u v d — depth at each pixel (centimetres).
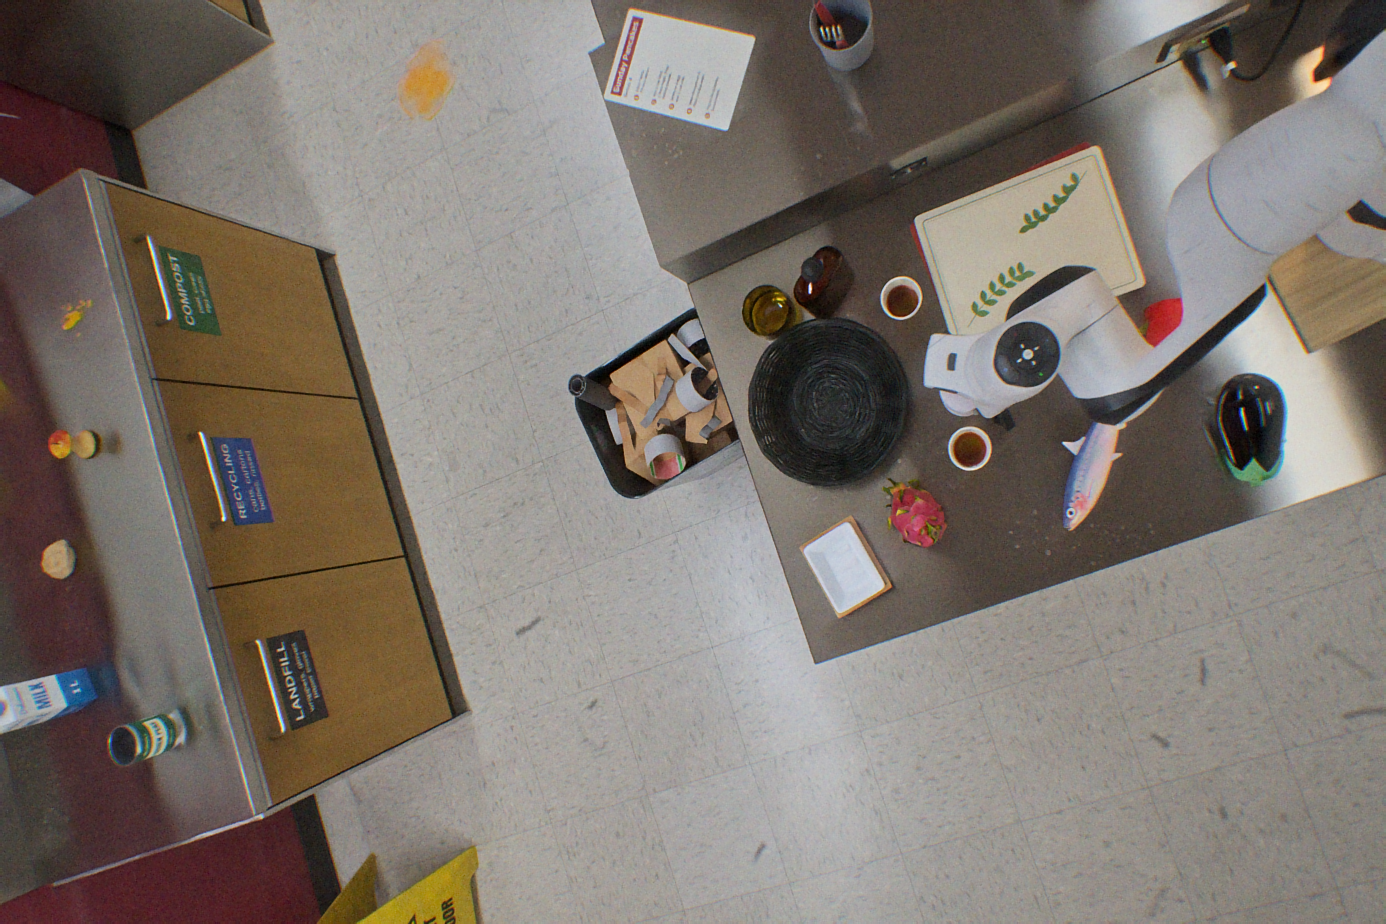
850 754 247.7
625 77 153.7
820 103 144.6
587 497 269.8
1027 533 149.4
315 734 218.6
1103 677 229.9
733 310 163.6
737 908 256.3
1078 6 133.9
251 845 268.8
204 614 197.7
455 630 282.0
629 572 266.0
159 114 315.7
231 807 194.1
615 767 266.9
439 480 283.8
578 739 270.2
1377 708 212.8
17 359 212.2
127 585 202.4
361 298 292.2
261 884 267.4
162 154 315.6
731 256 159.8
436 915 263.6
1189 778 224.1
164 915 237.3
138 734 188.5
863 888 246.5
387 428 289.2
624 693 266.2
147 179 317.4
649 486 228.9
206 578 204.4
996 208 150.1
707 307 165.0
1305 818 216.9
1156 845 226.1
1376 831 212.7
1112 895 228.9
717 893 258.0
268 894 268.5
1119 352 107.7
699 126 150.3
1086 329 108.3
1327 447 137.2
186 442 212.0
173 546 198.8
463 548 281.3
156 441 201.2
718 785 258.1
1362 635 213.8
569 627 271.2
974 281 151.0
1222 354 141.3
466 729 280.7
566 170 272.3
